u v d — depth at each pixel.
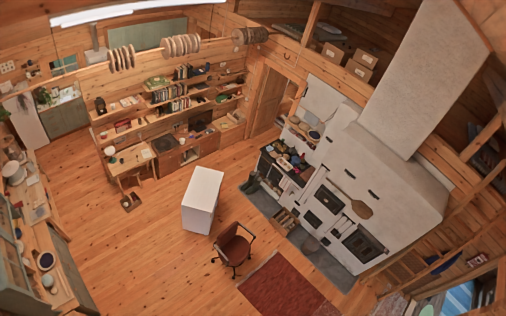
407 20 4.699
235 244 3.451
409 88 2.391
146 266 3.364
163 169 4.329
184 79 3.527
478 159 2.654
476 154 2.738
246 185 4.689
